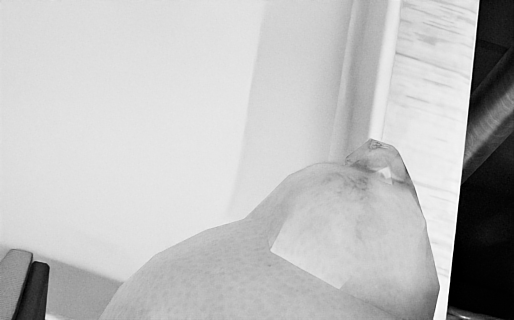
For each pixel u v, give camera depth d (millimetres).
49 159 364
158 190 367
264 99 377
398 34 393
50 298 357
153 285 148
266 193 372
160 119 371
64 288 358
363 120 359
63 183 363
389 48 355
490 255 1232
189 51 376
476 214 1148
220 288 143
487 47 876
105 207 364
